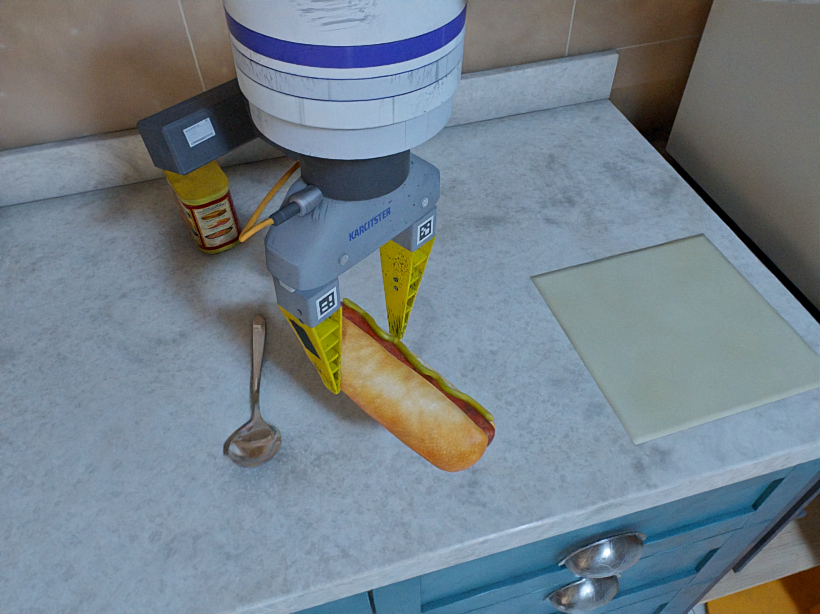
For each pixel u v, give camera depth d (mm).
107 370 643
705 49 837
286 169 862
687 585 941
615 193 809
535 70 889
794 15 692
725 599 1299
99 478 564
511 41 869
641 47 932
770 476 672
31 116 770
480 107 909
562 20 867
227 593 495
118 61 751
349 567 506
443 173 847
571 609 763
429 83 254
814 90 688
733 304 679
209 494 551
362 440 582
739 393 605
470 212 792
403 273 405
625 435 578
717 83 829
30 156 784
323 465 566
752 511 753
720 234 753
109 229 789
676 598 985
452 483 552
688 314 672
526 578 709
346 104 246
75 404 617
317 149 266
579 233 761
